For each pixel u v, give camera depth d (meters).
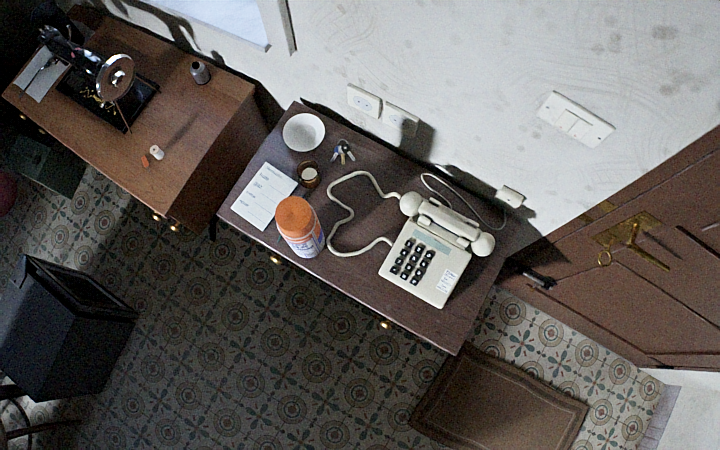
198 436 1.664
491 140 0.864
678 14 0.383
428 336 1.008
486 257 1.056
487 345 1.769
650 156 0.616
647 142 0.595
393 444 1.665
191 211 1.258
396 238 1.069
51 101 1.217
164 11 1.100
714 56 0.395
